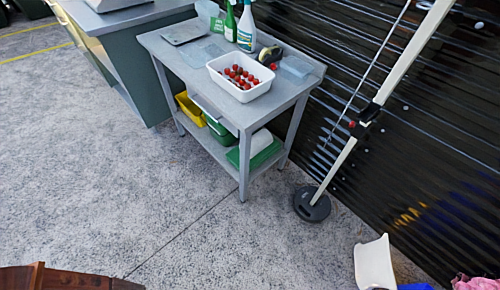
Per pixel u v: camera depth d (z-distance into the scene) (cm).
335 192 149.9
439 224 144.9
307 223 141.5
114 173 157.9
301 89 90.1
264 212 144.9
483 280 71.9
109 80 193.6
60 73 226.5
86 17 113.0
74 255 124.9
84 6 120.9
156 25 125.6
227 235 134.9
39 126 182.0
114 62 122.7
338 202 151.4
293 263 126.9
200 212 143.1
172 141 178.0
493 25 57.2
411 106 82.9
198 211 143.4
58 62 238.1
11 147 168.1
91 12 116.8
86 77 224.4
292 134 126.1
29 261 122.4
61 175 155.3
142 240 131.1
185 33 111.8
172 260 125.2
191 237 133.3
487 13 56.8
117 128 184.1
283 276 122.6
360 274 118.1
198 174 160.3
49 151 167.3
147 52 131.9
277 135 162.3
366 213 147.3
